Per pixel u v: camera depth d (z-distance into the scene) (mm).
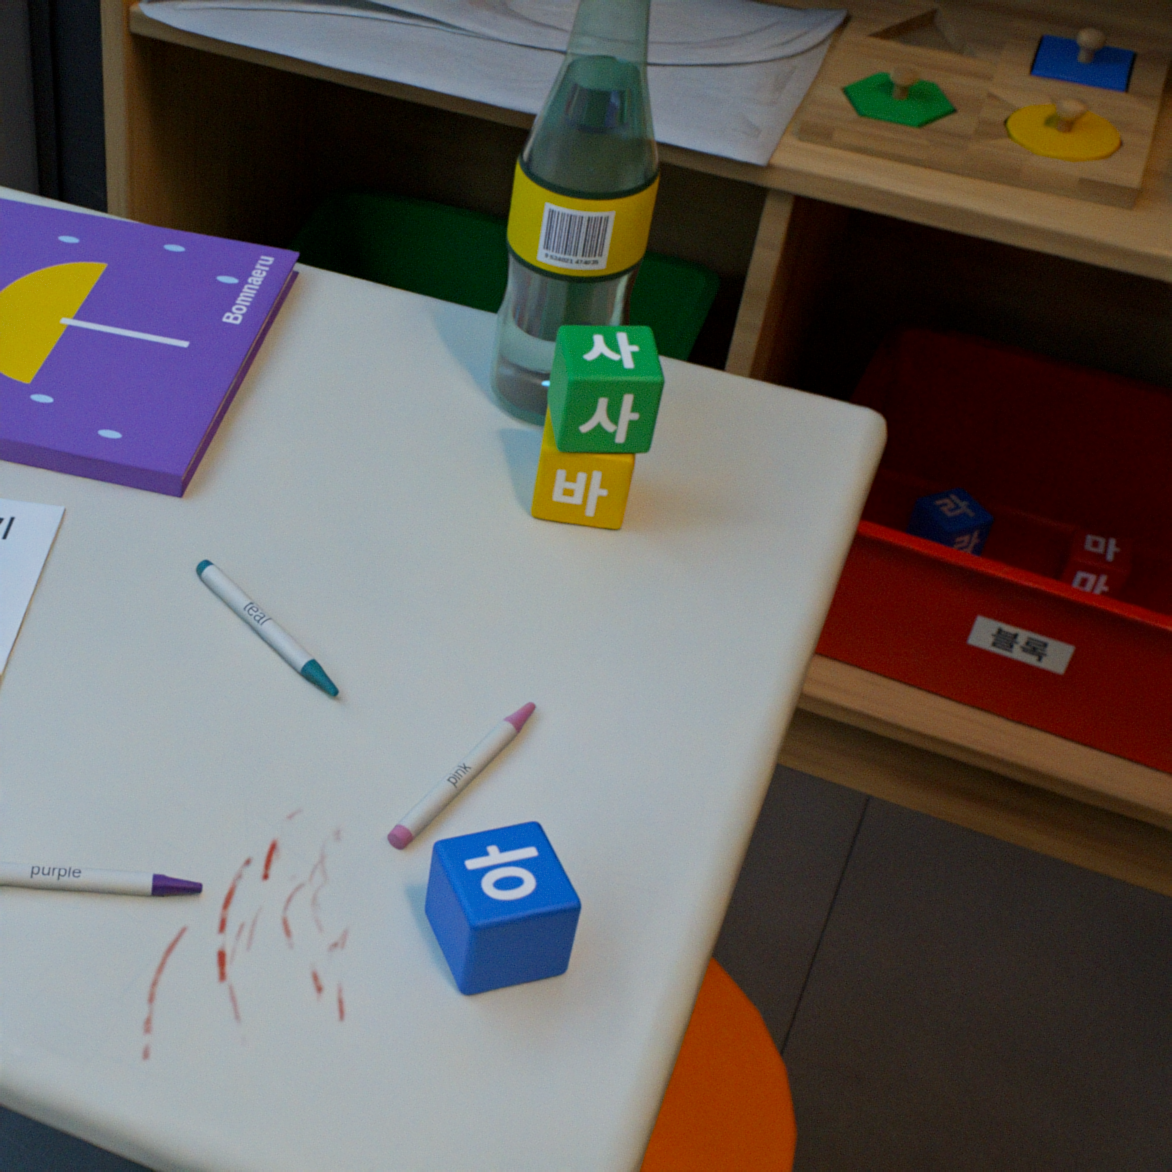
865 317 1474
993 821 1334
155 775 734
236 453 878
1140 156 1068
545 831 715
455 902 645
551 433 826
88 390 890
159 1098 630
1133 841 1290
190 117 1364
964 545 1393
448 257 1544
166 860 703
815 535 839
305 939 678
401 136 1562
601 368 793
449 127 1537
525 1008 657
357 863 703
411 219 1537
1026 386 1394
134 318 933
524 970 657
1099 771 1267
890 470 1481
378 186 1602
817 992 1246
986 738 1288
